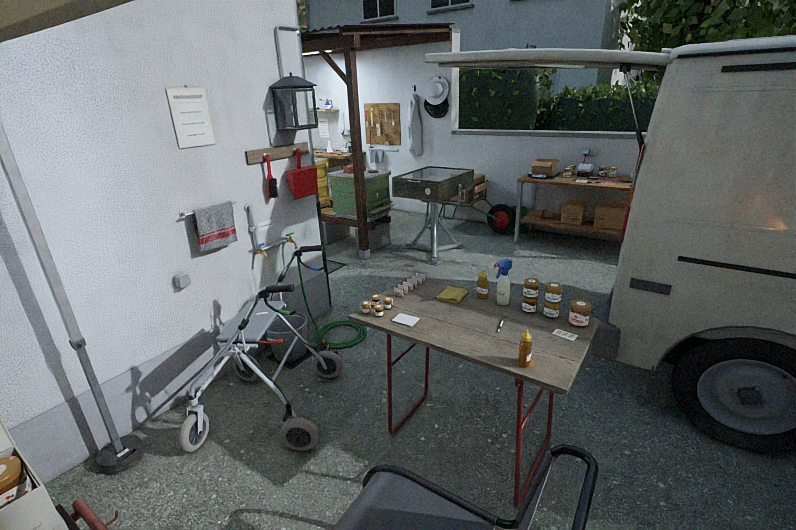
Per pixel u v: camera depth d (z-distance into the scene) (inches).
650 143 73.19
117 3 34.53
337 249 194.64
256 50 100.13
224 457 84.48
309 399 99.57
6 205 68.45
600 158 182.16
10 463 34.64
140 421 93.35
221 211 97.02
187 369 100.48
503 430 88.24
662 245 76.19
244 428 91.66
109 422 81.01
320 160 202.03
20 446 75.85
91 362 83.26
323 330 127.47
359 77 239.48
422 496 55.03
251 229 107.27
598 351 90.09
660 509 70.66
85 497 77.13
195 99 90.11
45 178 71.93
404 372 107.71
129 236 84.67
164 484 79.08
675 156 71.49
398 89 227.65
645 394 96.70
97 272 81.15
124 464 81.75
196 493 77.01
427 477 78.27
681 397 84.07
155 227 88.54
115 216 81.90
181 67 86.82
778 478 75.22
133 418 91.92
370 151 248.76
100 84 75.88
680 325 79.33
